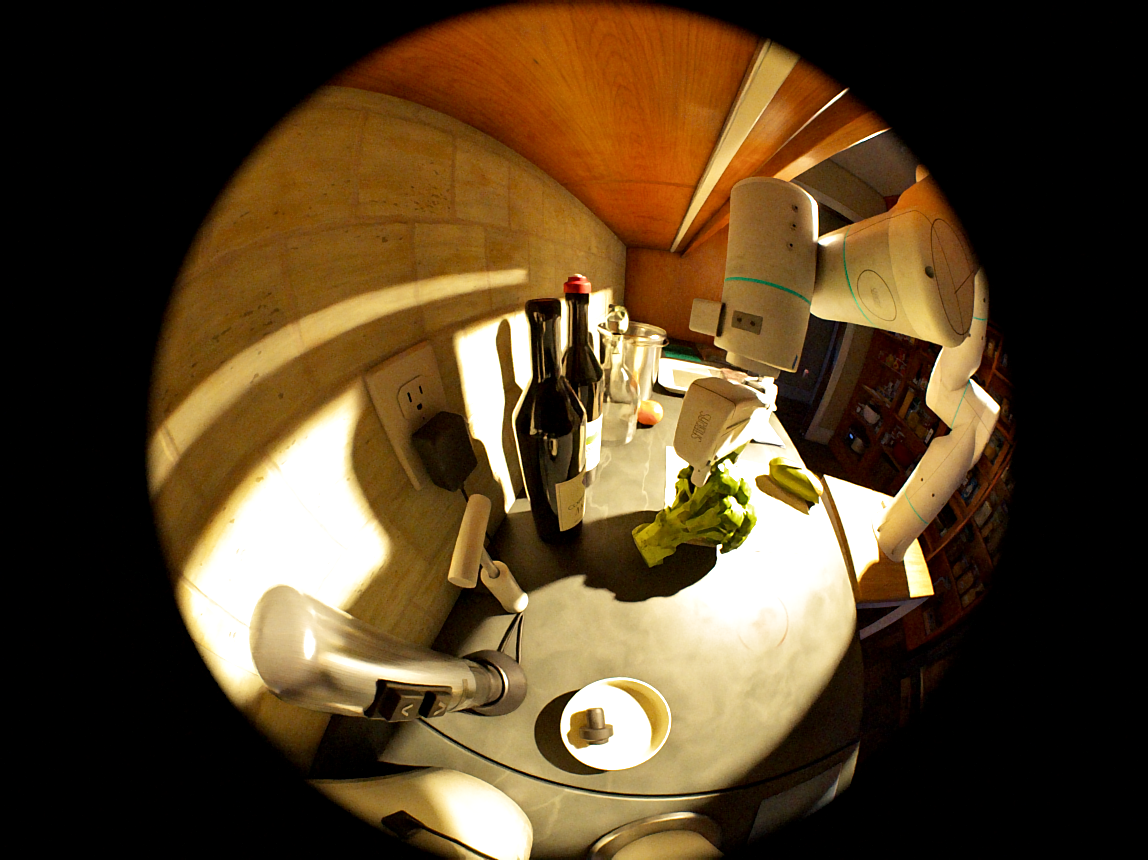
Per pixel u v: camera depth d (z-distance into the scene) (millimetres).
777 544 299
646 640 219
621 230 672
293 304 55
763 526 331
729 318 189
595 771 89
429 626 194
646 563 290
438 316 172
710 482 269
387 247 100
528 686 174
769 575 261
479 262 197
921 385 591
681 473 320
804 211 91
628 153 168
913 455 747
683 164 171
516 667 183
